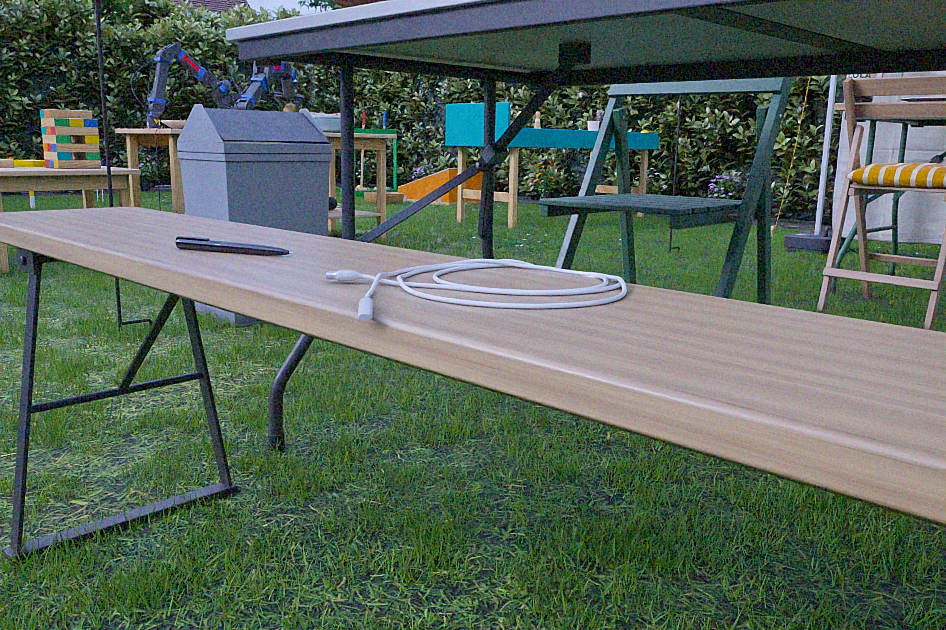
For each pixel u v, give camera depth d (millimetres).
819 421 341
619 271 3686
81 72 8235
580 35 1179
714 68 1501
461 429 1570
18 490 1071
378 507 1264
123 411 1680
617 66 1630
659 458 1418
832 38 1135
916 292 3218
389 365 2067
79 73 8267
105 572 1058
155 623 949
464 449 1511
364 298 547
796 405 362
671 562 1114
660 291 641
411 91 9418
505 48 1361
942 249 2559
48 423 1569
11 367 1902
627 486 1361
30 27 7846
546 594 1029
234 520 1211
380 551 1084
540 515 1248
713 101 6629
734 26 1045
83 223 1053
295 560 1100
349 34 1106
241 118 2435
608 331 499
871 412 354
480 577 1066
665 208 1520
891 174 2668
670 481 1384
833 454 329
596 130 6305
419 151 9474
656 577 1051
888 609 1008
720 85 1742
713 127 6562
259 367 2025
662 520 1224
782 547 1161
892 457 314
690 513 1265
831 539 1175
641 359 435
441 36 981
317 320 571
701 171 6882
